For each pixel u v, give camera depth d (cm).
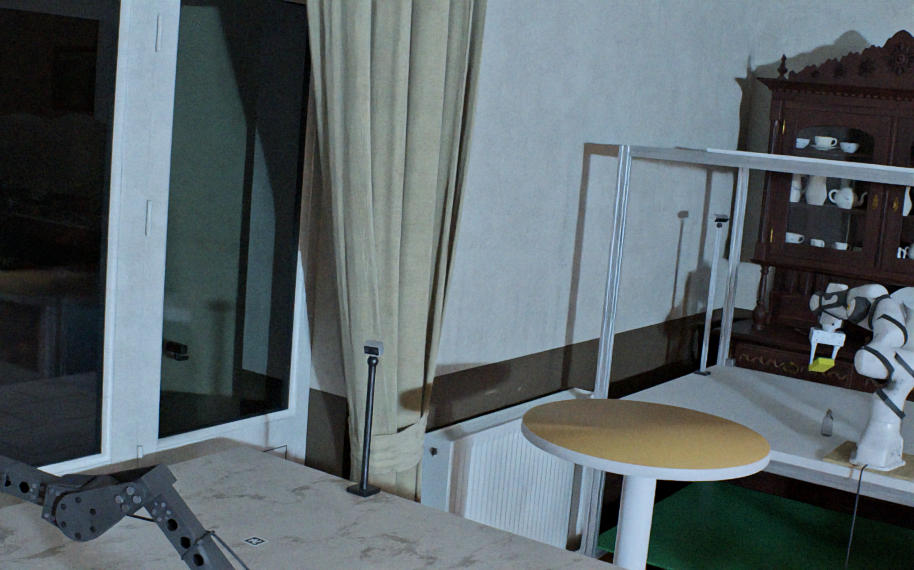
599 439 249.5
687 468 232.1
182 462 272.4
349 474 334.2
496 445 375.4
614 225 401.5
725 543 432.3
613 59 437.0
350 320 302.6
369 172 286.5
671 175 500.3
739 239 504.0
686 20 490.5
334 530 236.6
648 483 258.6
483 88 363.5
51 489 132.1
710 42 517.0
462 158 323.3
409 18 289.5
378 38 291.0
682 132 503.9
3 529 217.9
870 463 354.6
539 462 404.6
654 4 461.0
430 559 225.2
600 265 453.5
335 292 308.0
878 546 439.1
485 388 392.5
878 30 531.6
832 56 546.2
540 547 236.8
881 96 494.2
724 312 510.2
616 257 401.9
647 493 258.9
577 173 425.6
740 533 445.0
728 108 547.7
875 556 427.4
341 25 280.7
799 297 561.0
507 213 387.4
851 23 539.2
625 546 261.1
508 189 385.6
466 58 314.3
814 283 555.9
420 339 316.1
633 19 446.7
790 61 559.1
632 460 235.0
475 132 363.4
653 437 254.8
